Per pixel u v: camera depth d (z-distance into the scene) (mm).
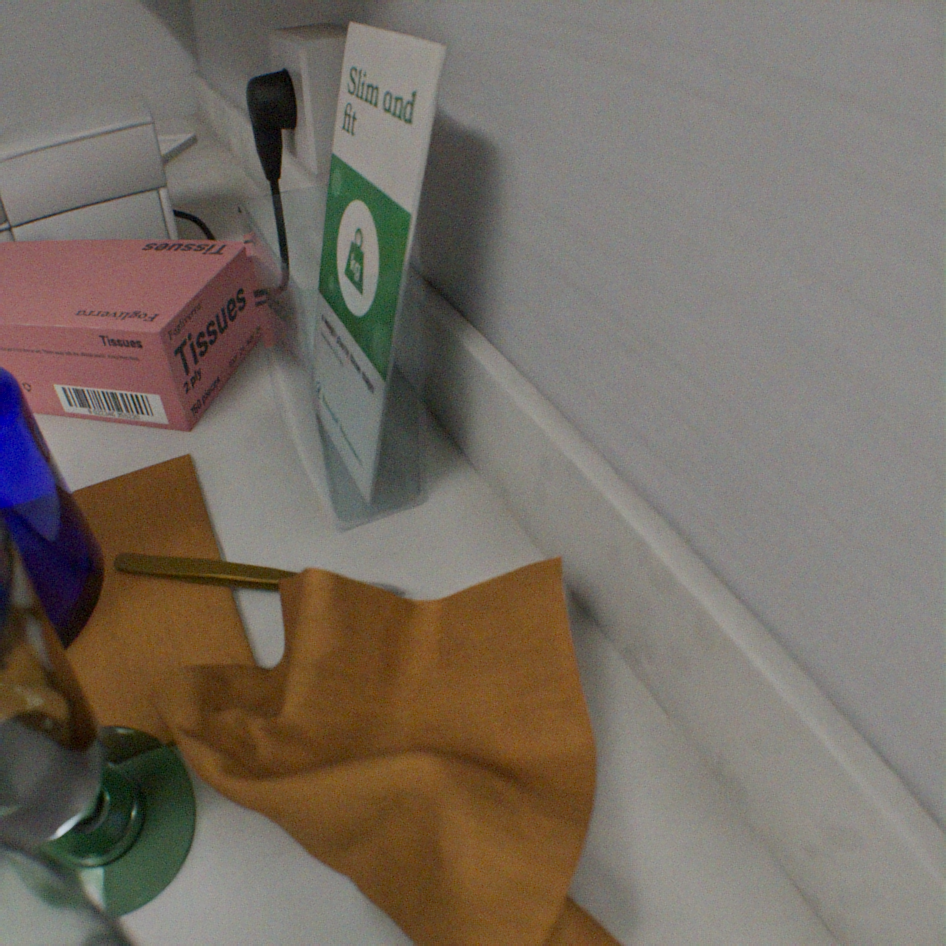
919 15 100
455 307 352
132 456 361
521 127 240
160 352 337
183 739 202
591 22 184
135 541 310
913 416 138
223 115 748
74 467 354
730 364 188
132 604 283
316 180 495
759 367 178
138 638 271
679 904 203
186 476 344
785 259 157
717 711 220
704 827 222
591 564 272
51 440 371
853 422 155
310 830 193
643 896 205
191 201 658
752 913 199
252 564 308
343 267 311
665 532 233
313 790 189
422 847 183
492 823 171
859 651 173
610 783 236
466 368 324
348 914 200
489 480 343
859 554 165
